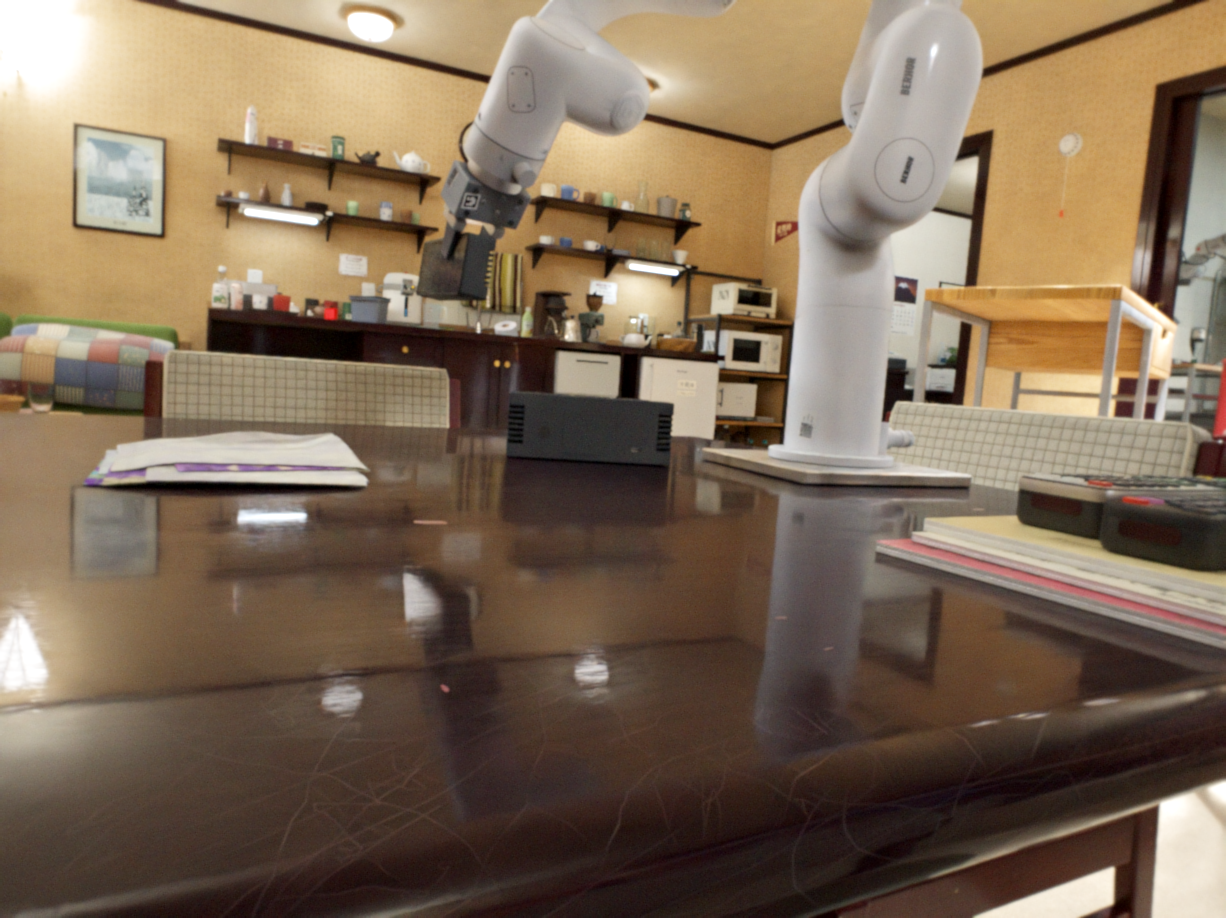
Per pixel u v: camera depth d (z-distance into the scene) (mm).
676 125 5536
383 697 204
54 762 161
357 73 4630
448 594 300
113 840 137
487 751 179
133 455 557
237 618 256
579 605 298
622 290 5521
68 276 4137
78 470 527
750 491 665
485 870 143
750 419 5630
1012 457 1028
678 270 5453
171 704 191
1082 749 220
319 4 4119
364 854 140
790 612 309
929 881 700
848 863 176
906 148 720
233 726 182
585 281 5394
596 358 4864
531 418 793
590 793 164
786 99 4992
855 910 655
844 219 776
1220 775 252
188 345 4326
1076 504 425
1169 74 3509
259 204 4270
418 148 4825
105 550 329
